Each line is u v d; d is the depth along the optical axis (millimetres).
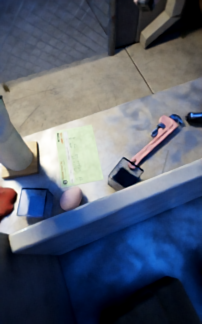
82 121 791
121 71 1647
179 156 721
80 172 705
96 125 782
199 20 1817
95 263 519
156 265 514
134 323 324
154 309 330
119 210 277
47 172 709
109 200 281
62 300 426
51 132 774
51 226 269
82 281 504
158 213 536
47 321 308
